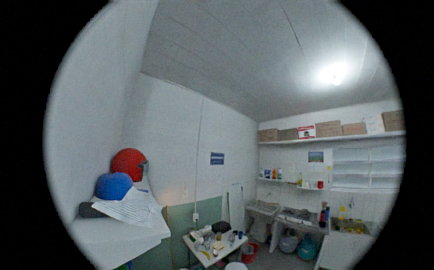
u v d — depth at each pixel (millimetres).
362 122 1032
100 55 188
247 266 1228
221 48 811
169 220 1132
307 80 1056
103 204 214
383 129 794
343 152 1396
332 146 1533
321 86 1089
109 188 321
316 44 595
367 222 801
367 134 959
